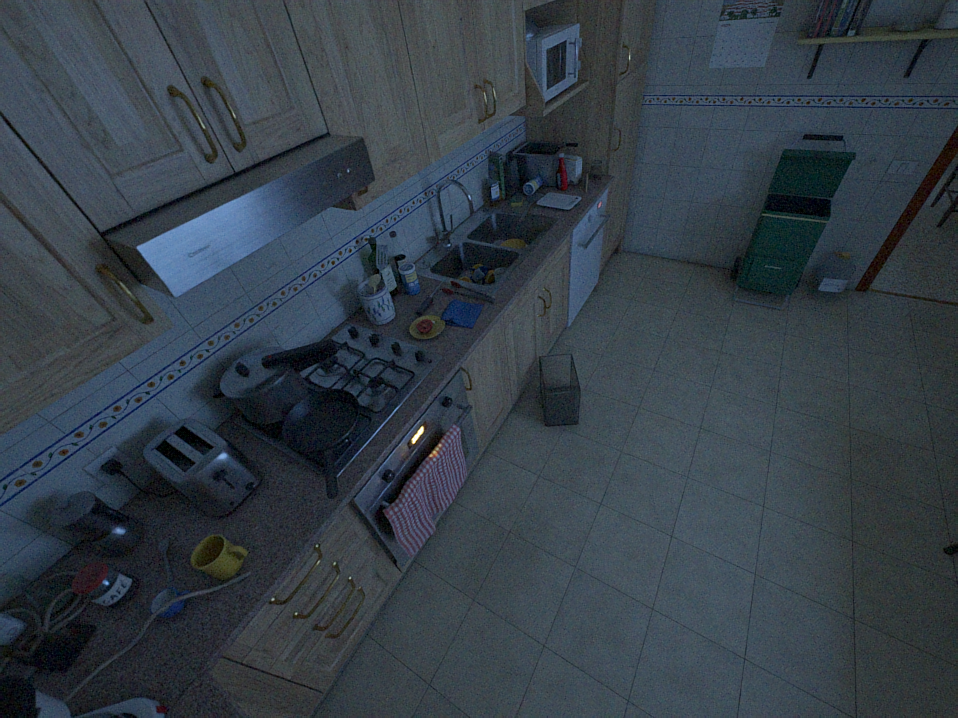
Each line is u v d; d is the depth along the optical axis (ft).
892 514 5.893
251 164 3.173
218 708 2.805
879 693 4.578
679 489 6.524
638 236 11.255
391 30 3.920
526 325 6.971
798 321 8.901
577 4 6.958
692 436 7.180
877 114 7.428
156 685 2.944
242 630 3.209
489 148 7.842
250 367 4.272
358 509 4.165
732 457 6.810
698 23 7.871
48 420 3.402
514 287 5.996
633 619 5.347
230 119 2.961
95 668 3.068
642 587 5.599
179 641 3.133
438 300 5.984
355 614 4.573
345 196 3.501
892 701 4.521
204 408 4.509
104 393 3.682
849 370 7.805
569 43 6.697
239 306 4.520
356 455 4.170
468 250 7.251
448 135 5.068
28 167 2.199
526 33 6.285
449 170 6.991
